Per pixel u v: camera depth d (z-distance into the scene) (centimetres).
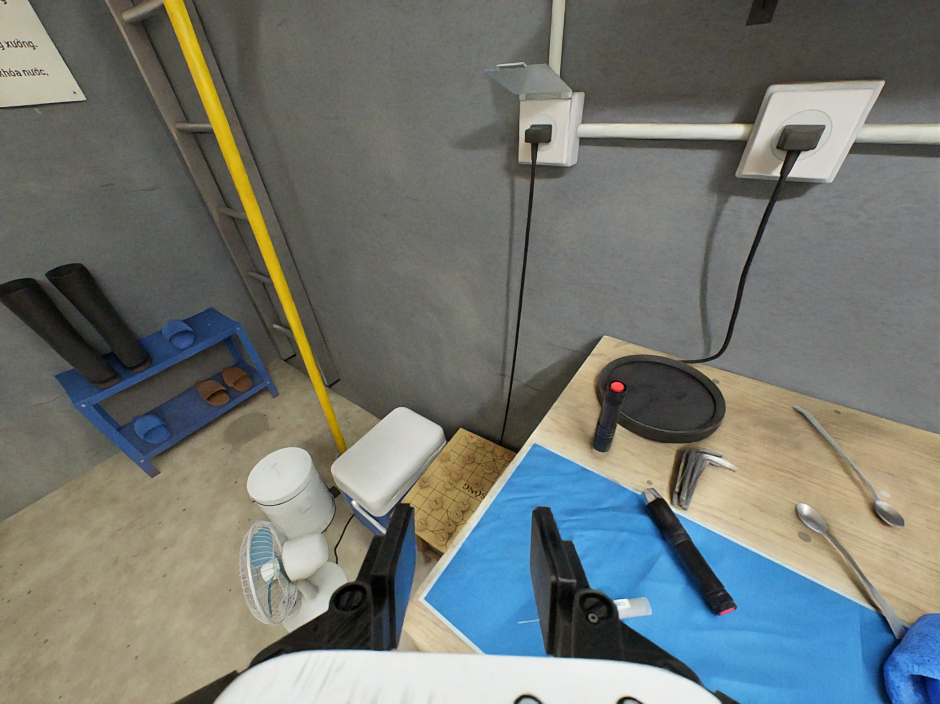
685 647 33.4
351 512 137.4
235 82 101.1
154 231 152.6
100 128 130.9
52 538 137.8
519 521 43.8
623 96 50.9
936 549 38.4
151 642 109.1
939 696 28.2
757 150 42.9
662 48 45.9
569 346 80.7
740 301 51.9
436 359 116.0
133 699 99.0
